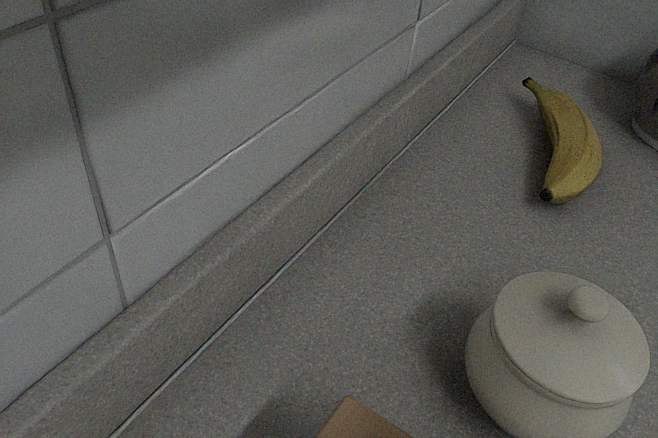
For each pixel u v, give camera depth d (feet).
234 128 0.962
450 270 1.291
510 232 1.400
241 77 0.914
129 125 0.751
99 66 0.665
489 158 1.619
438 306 1.212
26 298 0.739
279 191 1.141
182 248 0.992
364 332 1.147
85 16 0.619
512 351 0.873
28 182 0.654
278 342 1.113
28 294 0.740
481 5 1.843
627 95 1.964
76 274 0.793
